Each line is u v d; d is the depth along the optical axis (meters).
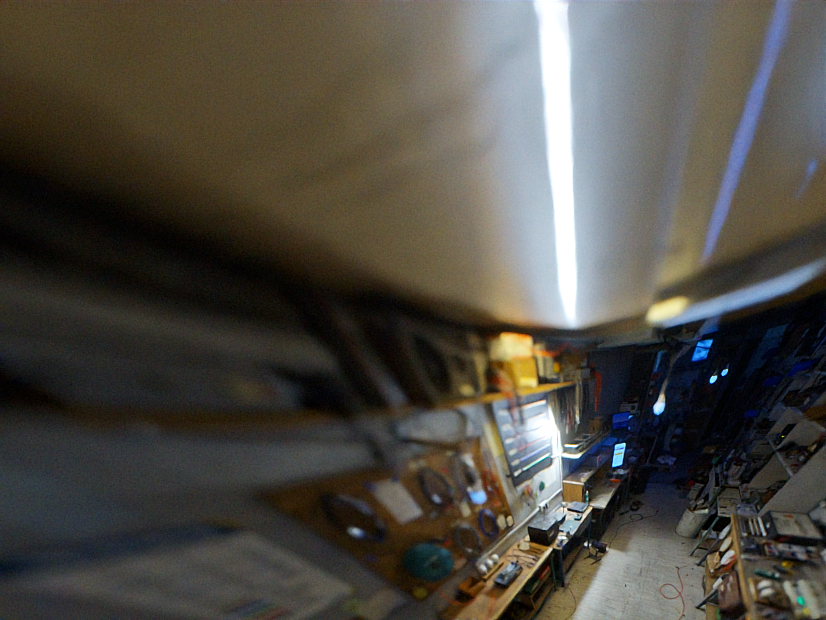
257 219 0.472
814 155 0.434
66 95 0.346
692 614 2.366
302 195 0.401
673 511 4.054
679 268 0.727
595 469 3.002
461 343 0.938
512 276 0.607
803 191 0.527
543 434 2.045
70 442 0.596
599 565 3.060
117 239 0.599
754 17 0.253
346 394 0.716
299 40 0.242
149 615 0.708
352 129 0.296
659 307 0.901
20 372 0.462
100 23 0.269
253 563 0.795
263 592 0.833
